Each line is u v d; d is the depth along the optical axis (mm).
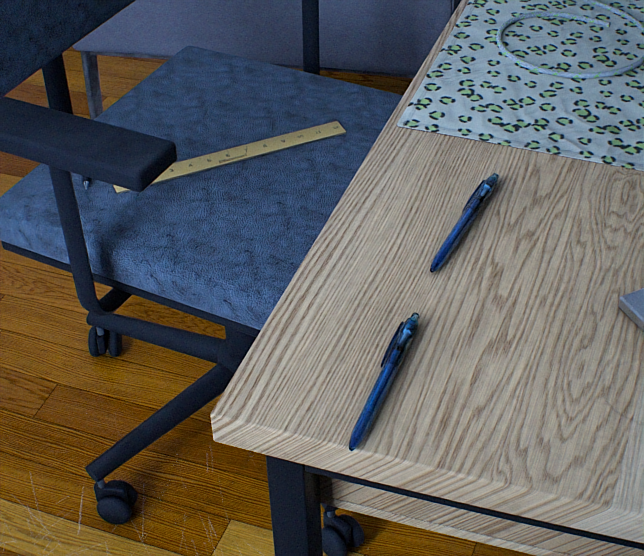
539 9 1311
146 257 1431
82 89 2696
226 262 1415
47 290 2145
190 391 1761
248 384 871
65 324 2072
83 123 1300
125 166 1232
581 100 1160
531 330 906
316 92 1708
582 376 865
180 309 1462
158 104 1698
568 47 1244
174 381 1956
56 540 1702
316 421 840
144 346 2023
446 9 2007
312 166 1564
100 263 1470
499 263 969
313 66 1802
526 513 797
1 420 1894
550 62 1219
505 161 1082
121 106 1698
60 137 1280
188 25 2126
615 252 975
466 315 921
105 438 1860
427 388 862
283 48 2117
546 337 899
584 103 1155
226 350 1802
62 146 1266
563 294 937
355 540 1657
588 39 1257
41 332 2057
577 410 839
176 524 1724
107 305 1478
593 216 1014
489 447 815
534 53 1234
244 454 1828
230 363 1784
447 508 901
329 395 860
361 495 926
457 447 816
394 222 1015
